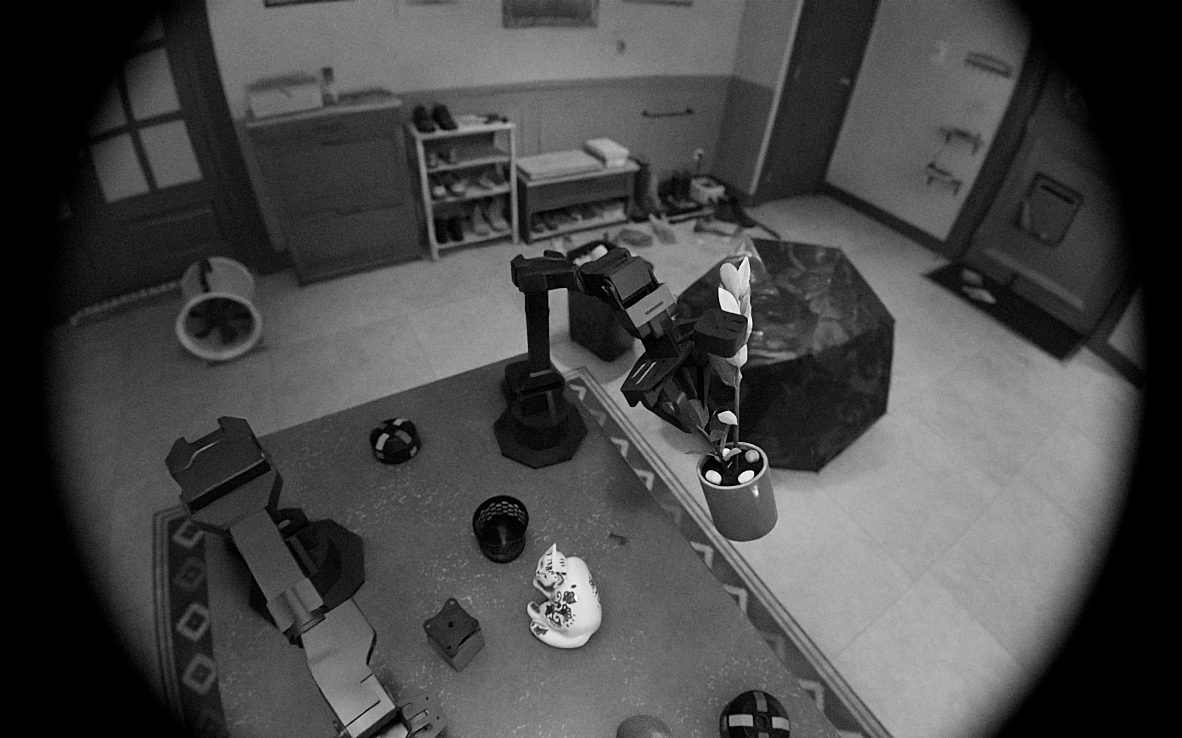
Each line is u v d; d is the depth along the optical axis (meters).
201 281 2.055
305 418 2.078
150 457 1.835
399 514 0.936
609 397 2.299
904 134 3.740
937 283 3.399
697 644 0.789
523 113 3.172
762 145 3.806
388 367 2.360
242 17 2.079
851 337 1.893
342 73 2.494
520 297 2.890
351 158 2.535
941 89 3.364
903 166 3.837
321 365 2.337
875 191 4.127
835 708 1.345
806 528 1.837
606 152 3.287
